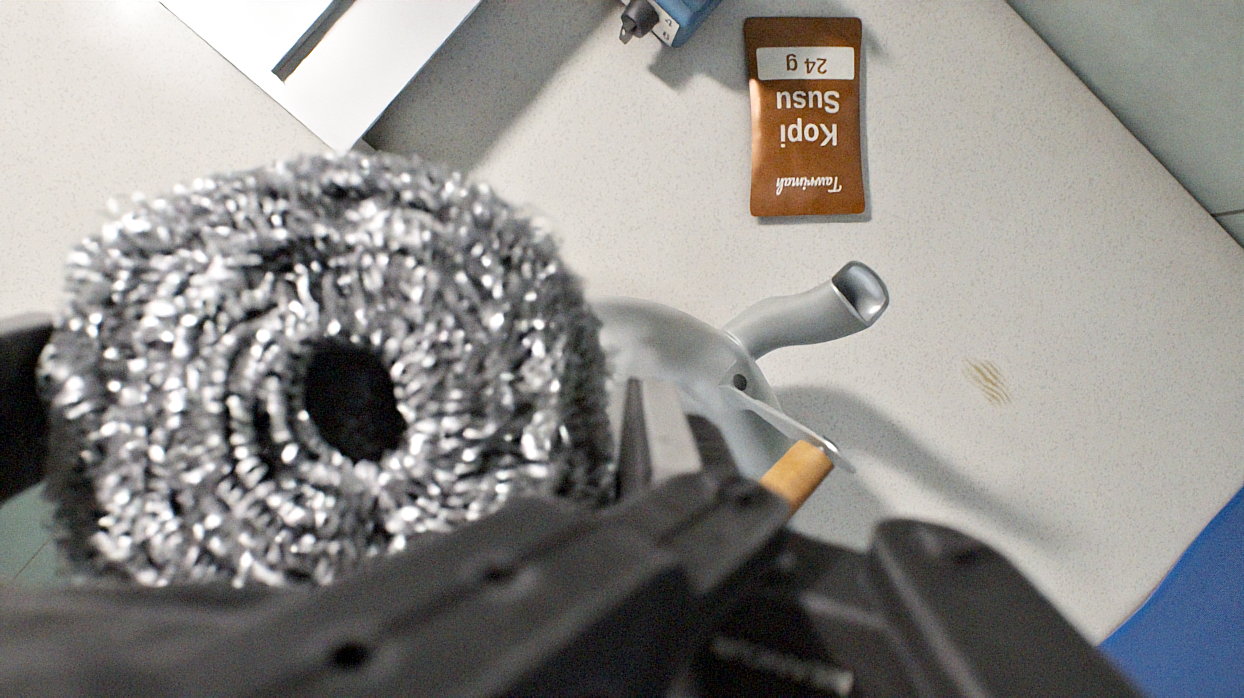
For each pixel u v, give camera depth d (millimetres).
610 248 416
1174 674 475
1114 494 464
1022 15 438
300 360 89
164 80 383
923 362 443
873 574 57
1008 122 439
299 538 86
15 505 1206
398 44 352
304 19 347
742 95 419
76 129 379
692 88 415
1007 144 440
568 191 411
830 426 439
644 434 79
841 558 64
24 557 1213
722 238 423
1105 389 458
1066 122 443
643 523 56
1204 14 359
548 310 92
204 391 80
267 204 88
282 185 91
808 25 414
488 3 399
